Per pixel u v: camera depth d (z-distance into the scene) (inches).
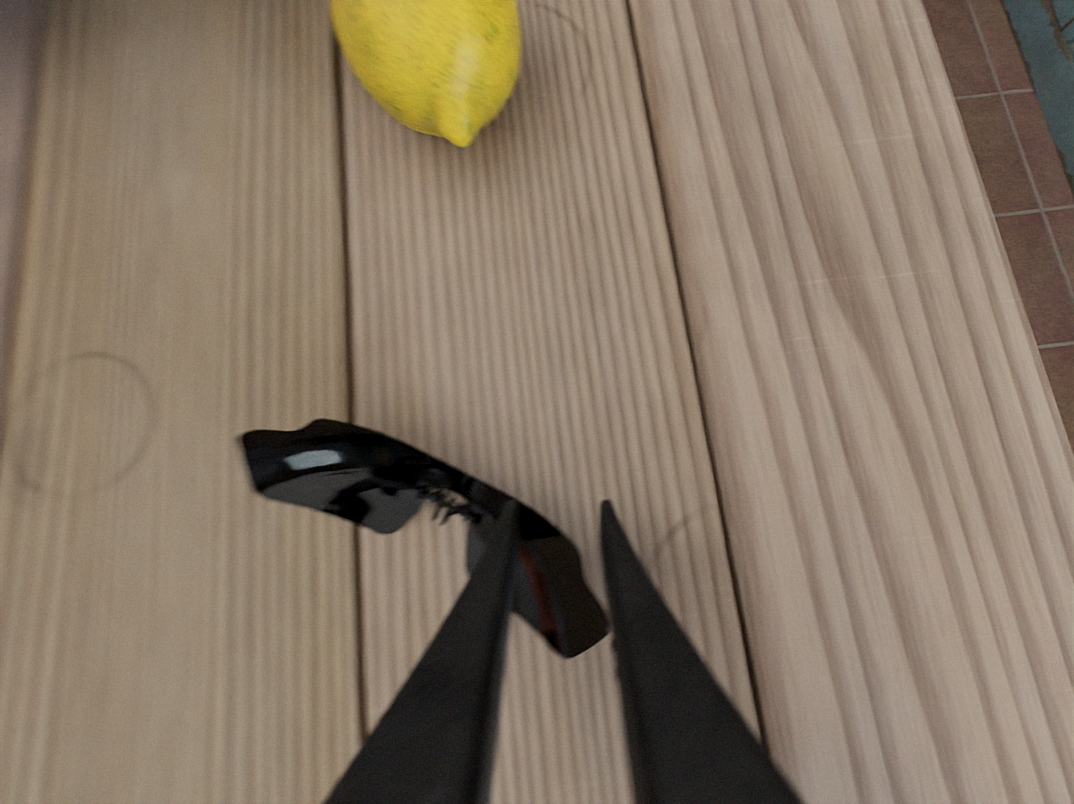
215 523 7.22
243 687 6.77
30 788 6.54
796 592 6.97
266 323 7.83
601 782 6.52
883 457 7.34
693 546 7.11
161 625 6.94
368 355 7.72
